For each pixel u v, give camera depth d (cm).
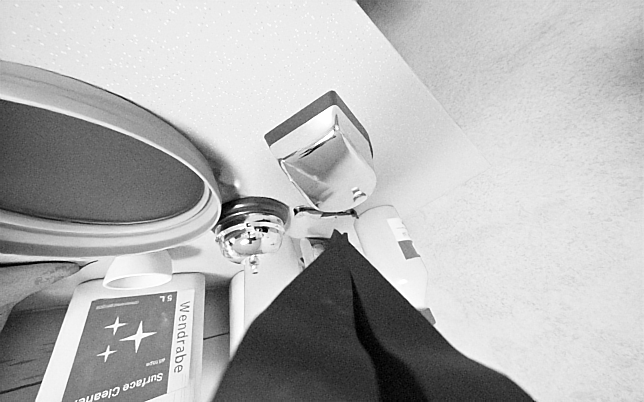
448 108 42.0
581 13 29.6
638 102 24.8
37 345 32.5
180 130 14.4
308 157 14.5
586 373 24.8
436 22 47.0
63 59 9.9
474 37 40.2
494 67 36.9
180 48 10.7
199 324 34.9
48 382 23.7
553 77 30.8
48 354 32.7
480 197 35.6
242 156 17.9
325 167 15.3
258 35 11.1
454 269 37.0
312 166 15.1
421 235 42.4
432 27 47.6
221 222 22.7
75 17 8.9
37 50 9.4
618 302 23.9
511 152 33.3
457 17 43.4
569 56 29.9
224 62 11.7
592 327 25.0
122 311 29.5
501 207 33.2
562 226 28.0
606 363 23.9
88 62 10.2
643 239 23.3
